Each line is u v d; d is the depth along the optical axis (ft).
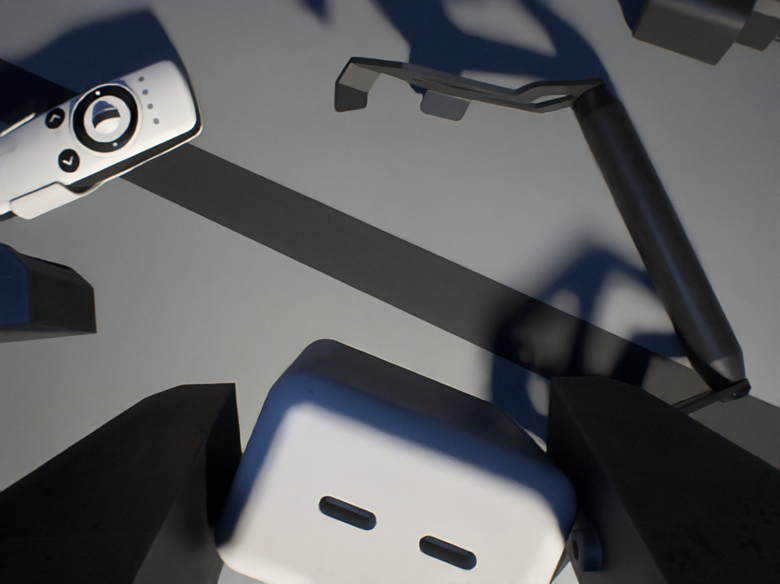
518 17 1.084
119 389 1.115
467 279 1.046
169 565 0.273
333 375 0.337
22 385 1.143
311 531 0.314
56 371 1.136
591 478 0.313
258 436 0.320
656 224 0.938
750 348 0.971
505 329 1.028
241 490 0.318
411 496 0.314
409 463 0.313
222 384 0.391
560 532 0.318
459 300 1.044
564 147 1.048
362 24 1.125
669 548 0.244
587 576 0.323
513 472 0.319
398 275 1.064
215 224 1.123
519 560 0.316
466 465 0.315
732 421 0.963
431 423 0.325
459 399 0.432
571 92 0.983
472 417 0.382
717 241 0.996
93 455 0.318
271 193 1.114
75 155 1.097
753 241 0.988
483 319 1.035
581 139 1.045
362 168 1.095
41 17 1.224
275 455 0.313
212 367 1.094
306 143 1.115
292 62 1.137
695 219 1.004
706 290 0.917
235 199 1.122
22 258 0.382
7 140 1.128
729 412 0.965
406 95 1.098
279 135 1.124
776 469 0.294
